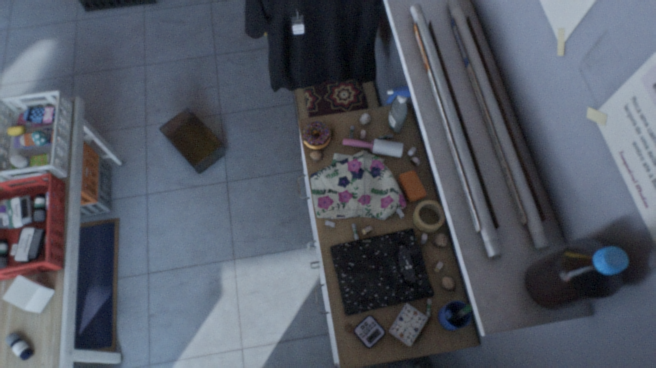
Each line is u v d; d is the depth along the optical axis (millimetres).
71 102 2083
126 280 2329
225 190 2517
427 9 1067
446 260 1478
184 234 2421
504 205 873
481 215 839
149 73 2835
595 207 742
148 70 2845
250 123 2683
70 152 1994
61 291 1756
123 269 2351
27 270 1733
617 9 628
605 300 754
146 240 2411
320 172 1588
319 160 1600
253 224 2437
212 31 2959
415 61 1009
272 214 2458
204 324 2238
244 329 2226
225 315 2253
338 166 1595
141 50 2907
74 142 2012
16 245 1763
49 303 1738
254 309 2263
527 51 870
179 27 2976
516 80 927
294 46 1725
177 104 2743
